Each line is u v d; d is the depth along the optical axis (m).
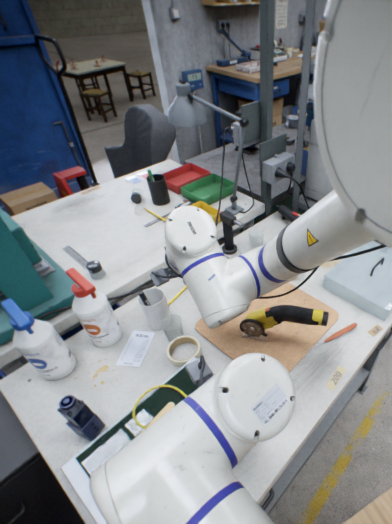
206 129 3.630
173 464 0.310
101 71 4.675
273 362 0.381
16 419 0.825
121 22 10.331
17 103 2.434
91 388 0.803
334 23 0.120
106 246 1.125
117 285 0.990
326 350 0.906
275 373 0.377
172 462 0.311
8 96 2.377
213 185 1.459
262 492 0.655
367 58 0.116
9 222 0.821
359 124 0.130
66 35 9.444
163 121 1.678
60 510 0.938
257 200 1.443
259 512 0.305
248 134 1.142
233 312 0.611
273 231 1.311
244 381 0.359
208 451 0.330
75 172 2.452
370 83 0.119
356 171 0.141
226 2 2.993
